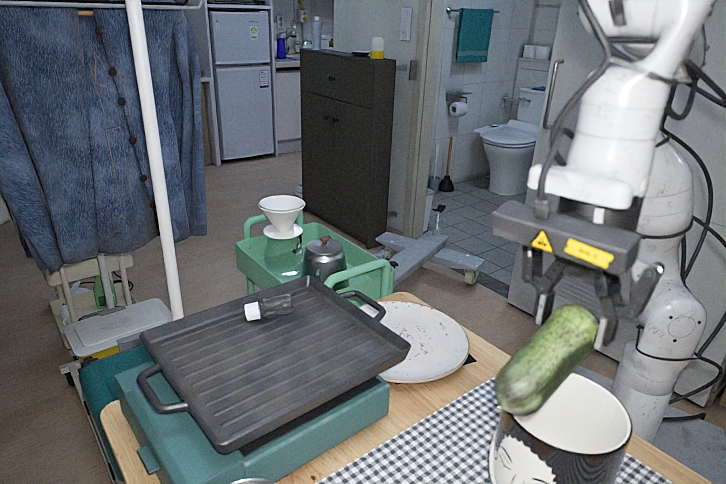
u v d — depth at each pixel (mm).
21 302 2434
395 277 2363
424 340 1032
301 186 3867
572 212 488
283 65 4547
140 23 876
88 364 1588
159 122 1330
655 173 735
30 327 2255
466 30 3668
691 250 1820
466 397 898
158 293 2548
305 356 795
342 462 763
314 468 752
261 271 1273
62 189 1256
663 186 737
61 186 1251
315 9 5293
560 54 2035
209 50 4123
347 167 3049
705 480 755
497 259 3017
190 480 621
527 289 2441
